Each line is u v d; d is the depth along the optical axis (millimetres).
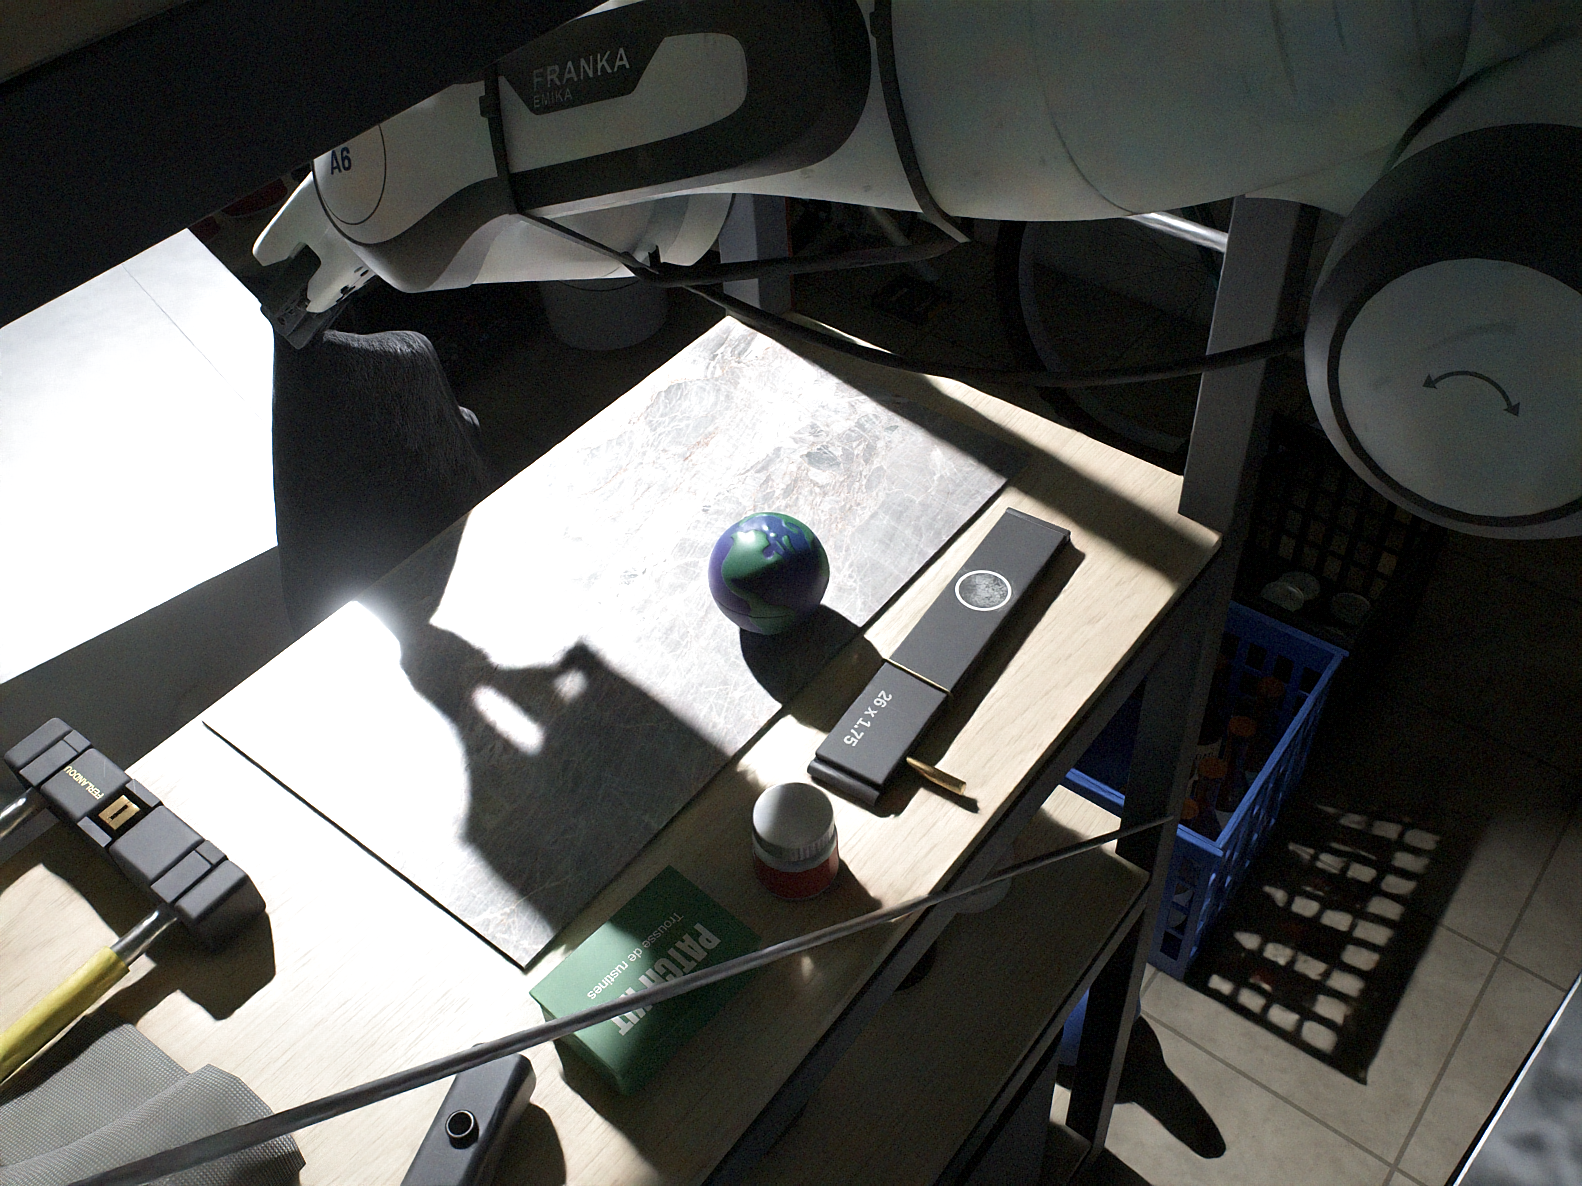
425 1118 661
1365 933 1741
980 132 452
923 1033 1076
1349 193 432
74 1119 661
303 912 740
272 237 752
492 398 2522
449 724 818
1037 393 2475
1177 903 1624
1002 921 1139
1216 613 964
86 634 958
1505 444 344
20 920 743
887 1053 1066
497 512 939
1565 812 1849
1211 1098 1608
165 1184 603
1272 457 2035
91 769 767
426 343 965
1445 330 341
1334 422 380
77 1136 655
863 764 775
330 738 814
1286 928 1750
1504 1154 724
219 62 241
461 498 973
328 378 873
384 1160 649
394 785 789
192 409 1120
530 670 843
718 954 685
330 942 727
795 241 2591
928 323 2625
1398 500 384
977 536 910
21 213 225
